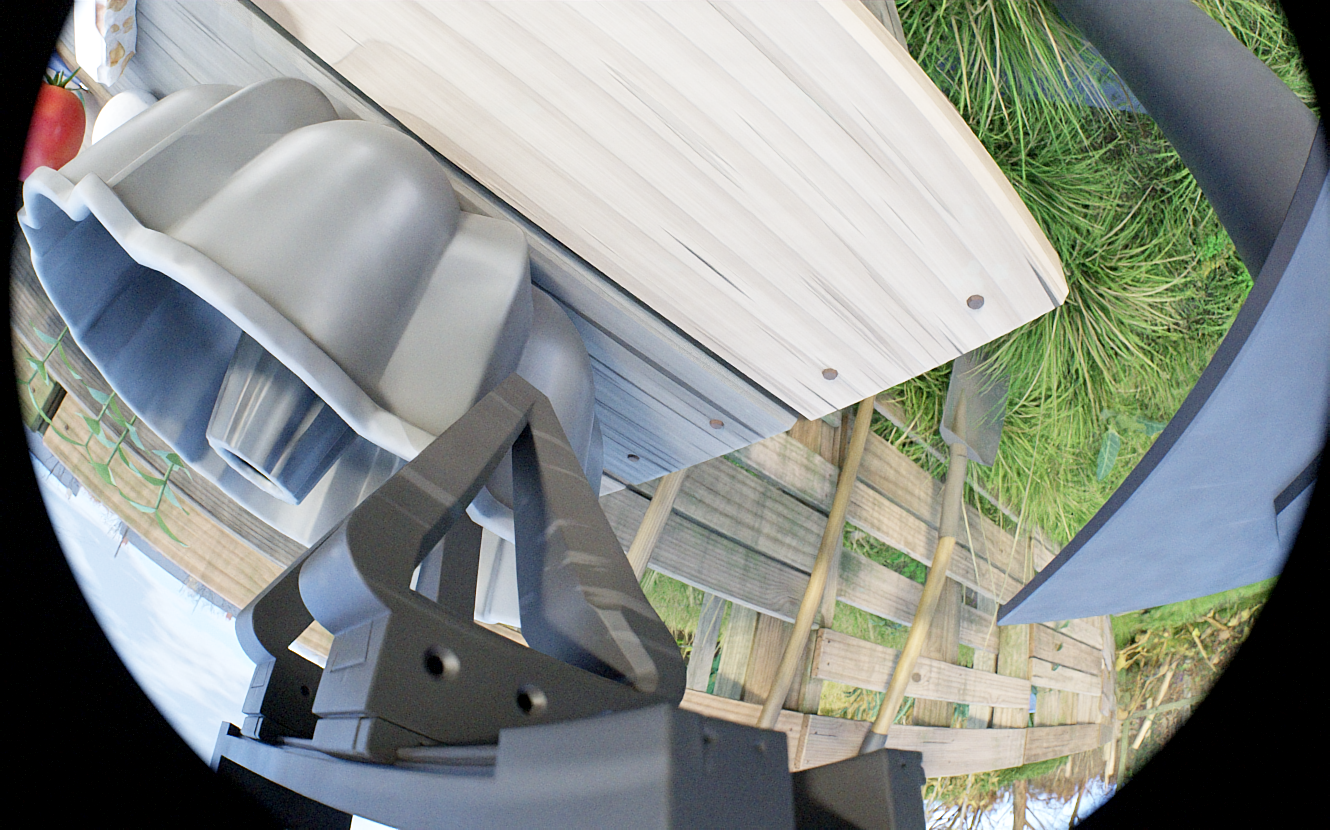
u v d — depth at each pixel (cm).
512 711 5.2
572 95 15.0
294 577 8.3
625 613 7.7
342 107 16.7
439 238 13.9
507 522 11.9
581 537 9.0
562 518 9.2
